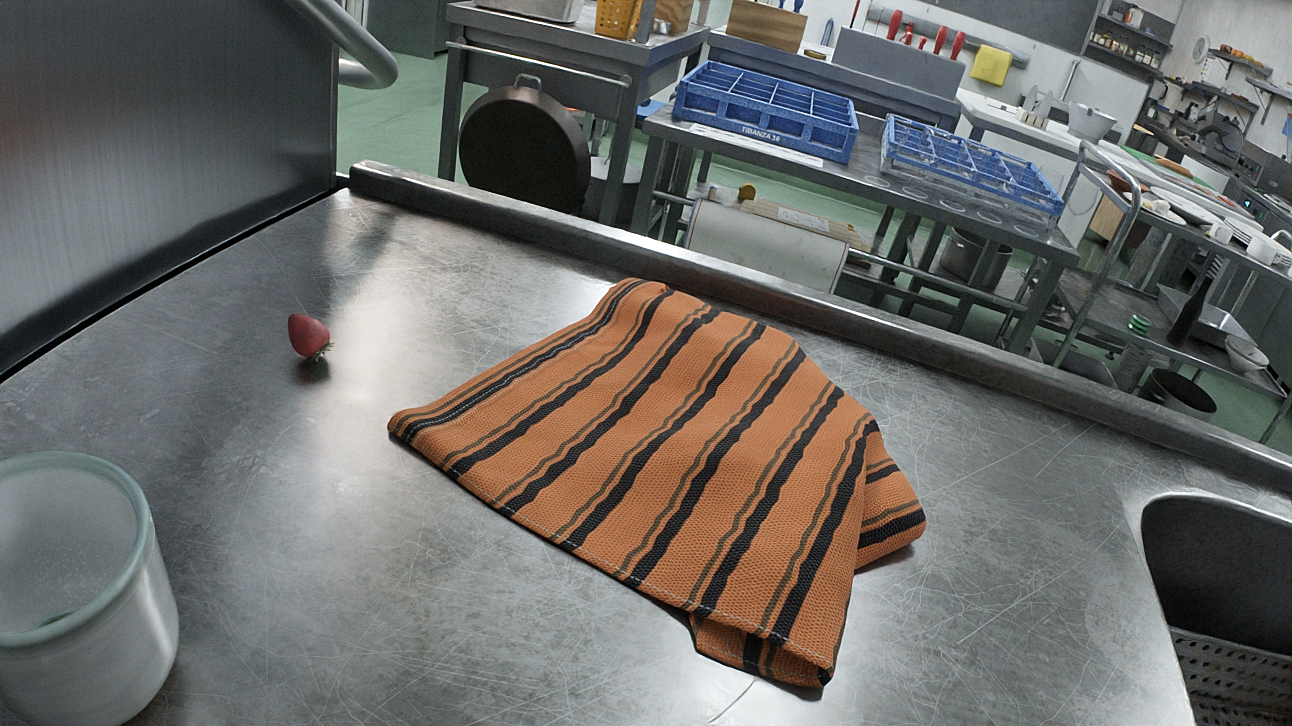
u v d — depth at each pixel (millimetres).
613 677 279
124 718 196
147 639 199
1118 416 542
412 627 278
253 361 394
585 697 269
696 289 585
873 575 356
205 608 259
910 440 467
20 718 174
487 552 319
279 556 290
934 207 1773
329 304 459
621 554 332
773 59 2379
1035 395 553
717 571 323
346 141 3356
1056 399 550
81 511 226
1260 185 3860
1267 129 4536
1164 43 6348
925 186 1916
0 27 270
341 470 340
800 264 1950
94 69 348
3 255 325
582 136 1877
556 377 440
